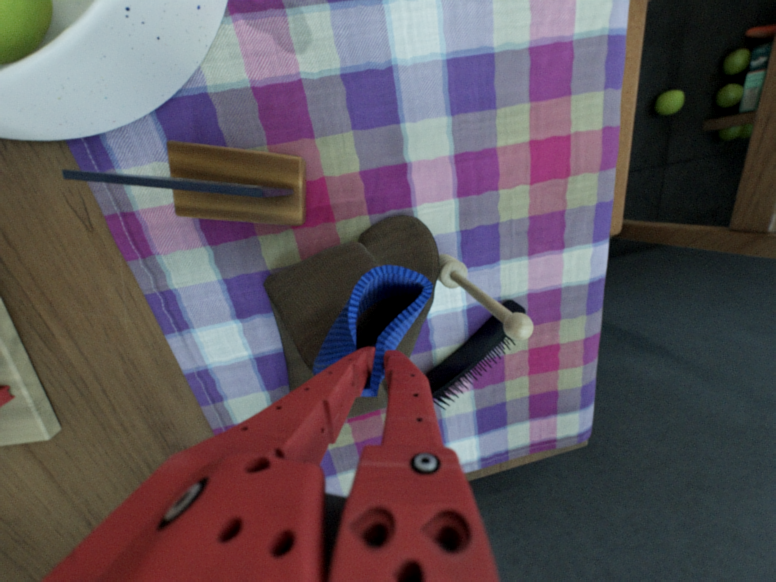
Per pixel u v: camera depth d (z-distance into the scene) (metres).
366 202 0.202
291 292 0.176
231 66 0.167
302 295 0.174
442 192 0.209
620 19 0.194
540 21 0.186
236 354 0.222
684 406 0.482
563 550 0.335
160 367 0.217
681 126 1.018
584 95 0.203
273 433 0.072
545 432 0.307
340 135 0.187
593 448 0.441
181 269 0.197
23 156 0.165
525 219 0.228
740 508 0.344
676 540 0.327
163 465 0.059
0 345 0.183
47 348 0.199
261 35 0.165
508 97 0.197
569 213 0.229
